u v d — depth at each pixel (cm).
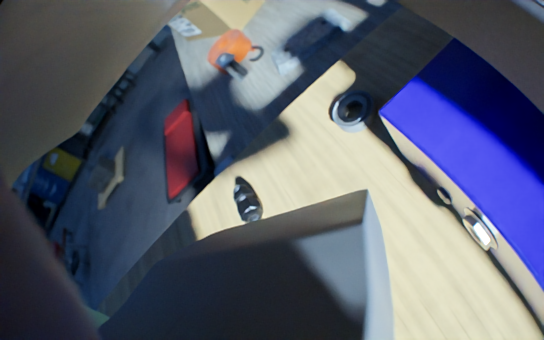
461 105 10.2
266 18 59.9
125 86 454.1
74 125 6.9
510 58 5.1
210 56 59.1
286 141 22.8
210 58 58.4
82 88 5.1
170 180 188.1
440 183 11.8
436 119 10.8
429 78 11.6
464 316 10.9
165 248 27.1
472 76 10.2
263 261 5.7
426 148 10.6
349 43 40.6
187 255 8.1
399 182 16.1
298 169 21.0
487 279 10.9
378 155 17.6
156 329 5.5
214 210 24.7
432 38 18.1
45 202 494.2
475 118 9.6
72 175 435.1
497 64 5.9
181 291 6.5
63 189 441.9
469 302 11.0
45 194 426.9
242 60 57.3
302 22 50.5
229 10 60.1
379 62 20.3
